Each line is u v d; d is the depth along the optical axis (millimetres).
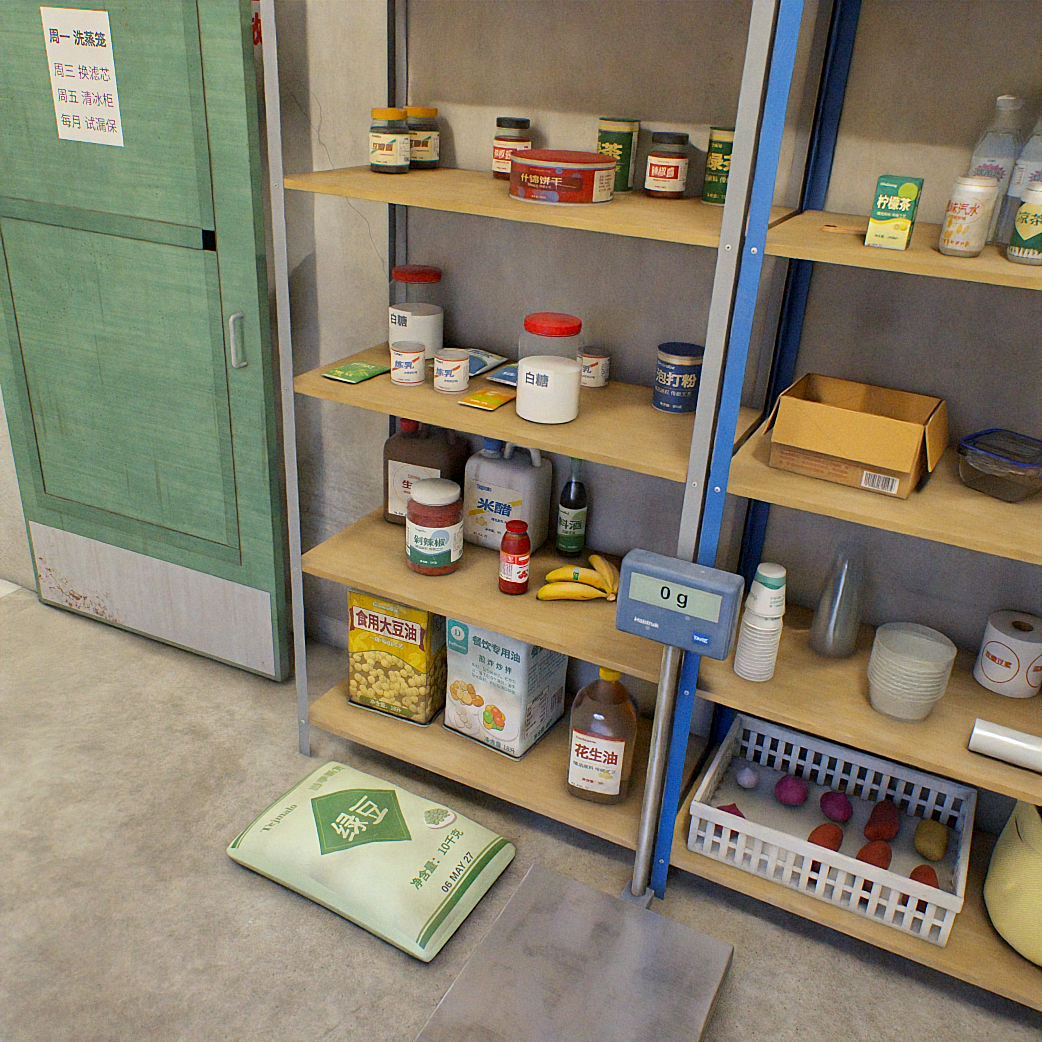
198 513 2738
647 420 2073
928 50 1806
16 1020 1882
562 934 2021
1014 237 1544
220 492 2673
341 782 2344
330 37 2323
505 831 2384
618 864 2309
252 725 2694
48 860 2234
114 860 2243
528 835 2377
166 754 2571
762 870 2137
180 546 2811
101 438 2786
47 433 2871
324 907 2152
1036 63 1743
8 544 3228
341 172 2113
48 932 2062
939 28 1787
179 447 2674
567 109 2135
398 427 2636
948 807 2269
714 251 2104
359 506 2807
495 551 2463
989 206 1542
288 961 2025
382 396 2120
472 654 2392
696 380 2096
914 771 2276
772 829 2081
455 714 2496
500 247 2322
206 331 2486
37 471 2945
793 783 2311
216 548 2754
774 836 2072
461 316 2436
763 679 2017
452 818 2250
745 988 2026
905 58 1826
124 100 2330
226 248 2366
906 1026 1970
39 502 2994
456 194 1918
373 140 2105
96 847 2275
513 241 2302
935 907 1969
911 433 1713
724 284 1662
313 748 2621
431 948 2008
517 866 2286
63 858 2241
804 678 2034
